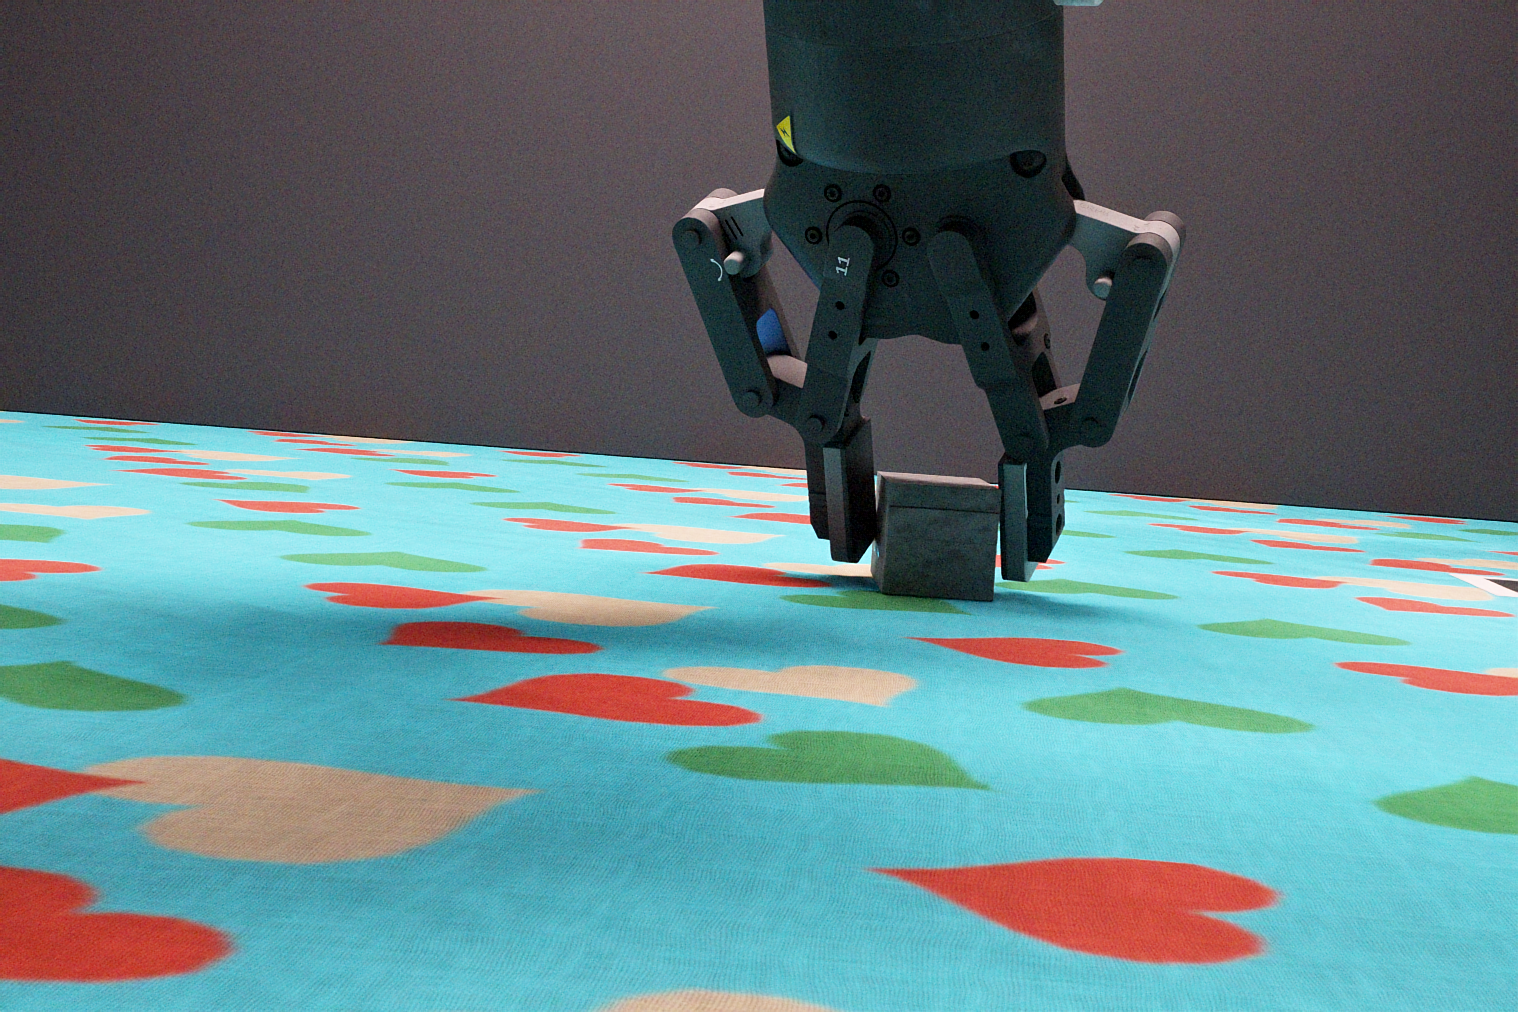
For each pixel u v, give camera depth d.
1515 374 1.234
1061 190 0.568
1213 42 1.236
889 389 1.261
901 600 0.594
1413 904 0.276
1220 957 0.243
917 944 0.240
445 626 0.475
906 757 0.355
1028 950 0.241
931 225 0.581
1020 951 0.240
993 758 0.359
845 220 0.586
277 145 1.279
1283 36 1.233
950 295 0.581
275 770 0.309
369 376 1.283
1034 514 0.613
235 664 0.402
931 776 0.340
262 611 0.479
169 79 1.281
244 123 1.279
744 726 0.373
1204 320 1.245
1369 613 0.649
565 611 0.517
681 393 1.270
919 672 0.455
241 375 1.288
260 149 1.280
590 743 0.347
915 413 1.260
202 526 0.665
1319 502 1.246
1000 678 0.455
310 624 0.463
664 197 1.264
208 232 1.285
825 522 0.637
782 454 1.267
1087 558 0.778
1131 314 0.571
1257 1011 0.223
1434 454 1.240
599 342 1.271
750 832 0.290
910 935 0.243
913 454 1.262
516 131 1.268
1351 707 0.448
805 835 0.291
